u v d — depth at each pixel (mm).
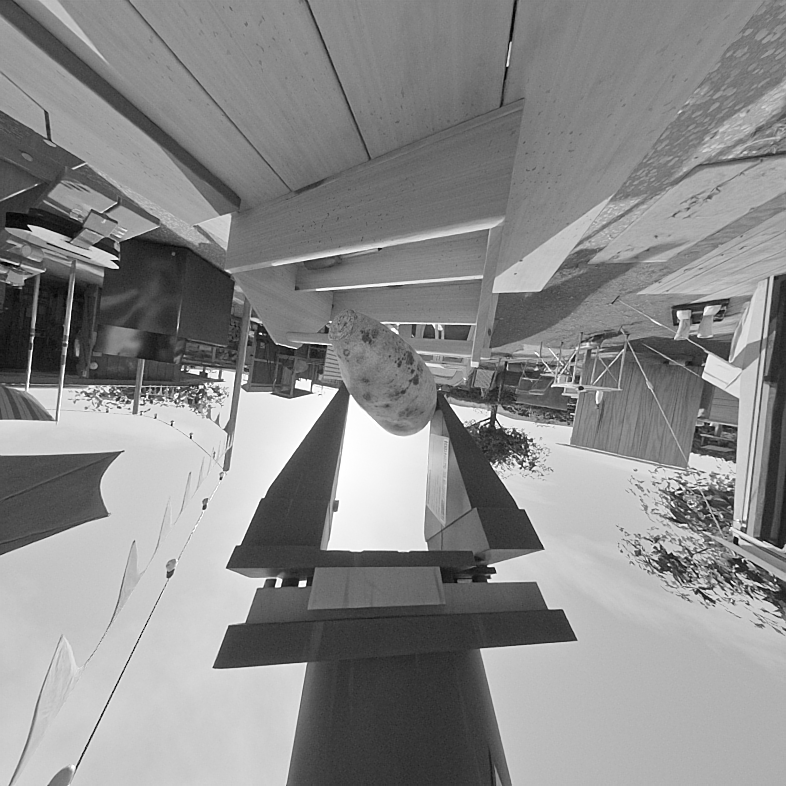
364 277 386
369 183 222
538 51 138
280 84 174
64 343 2102
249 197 302
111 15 151
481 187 170
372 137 202
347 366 86
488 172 168
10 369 4547
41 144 789
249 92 183
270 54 158
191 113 206
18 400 2183
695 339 2192
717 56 129
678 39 126
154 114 212
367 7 131
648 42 128
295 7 135
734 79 545
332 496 85
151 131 218
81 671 466
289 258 278
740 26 119
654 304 1655
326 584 54
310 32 145
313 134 208
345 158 226
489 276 200
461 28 134
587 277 1449
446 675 50
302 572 62
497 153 166
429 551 64
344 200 237
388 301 515
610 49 133
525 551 77
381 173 215
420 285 472
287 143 220
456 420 122
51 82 183
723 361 1290
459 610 59
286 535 63
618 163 192
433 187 189
